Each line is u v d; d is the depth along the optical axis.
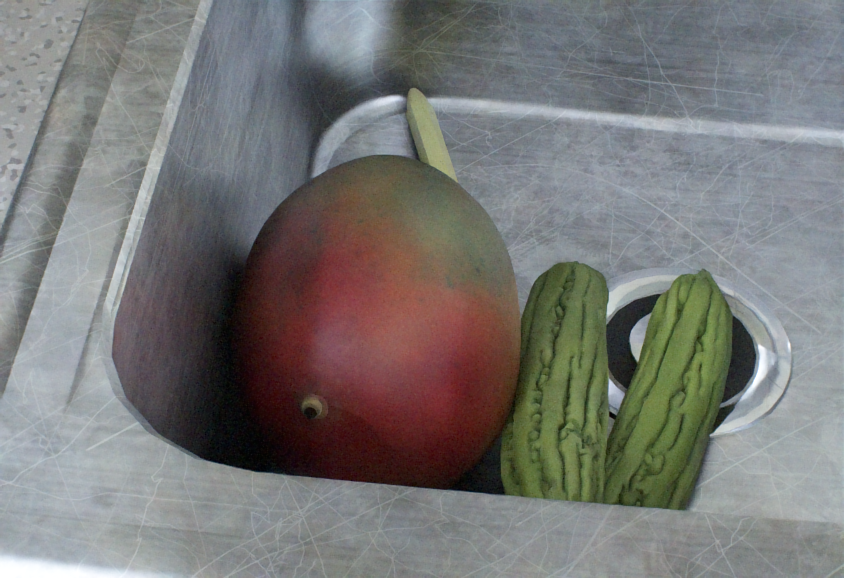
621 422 0.630
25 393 0.446
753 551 0.416
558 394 0.607
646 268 0.724
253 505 0.423
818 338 0.700
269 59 0.663
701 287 0.677
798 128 0.784
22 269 0.474
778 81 0.770
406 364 0.566
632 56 0.769
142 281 0.496
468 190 0.756
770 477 0.651
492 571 0.410
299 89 0.728
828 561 0.414
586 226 0.742
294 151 0.723
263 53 0.652
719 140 0.782
